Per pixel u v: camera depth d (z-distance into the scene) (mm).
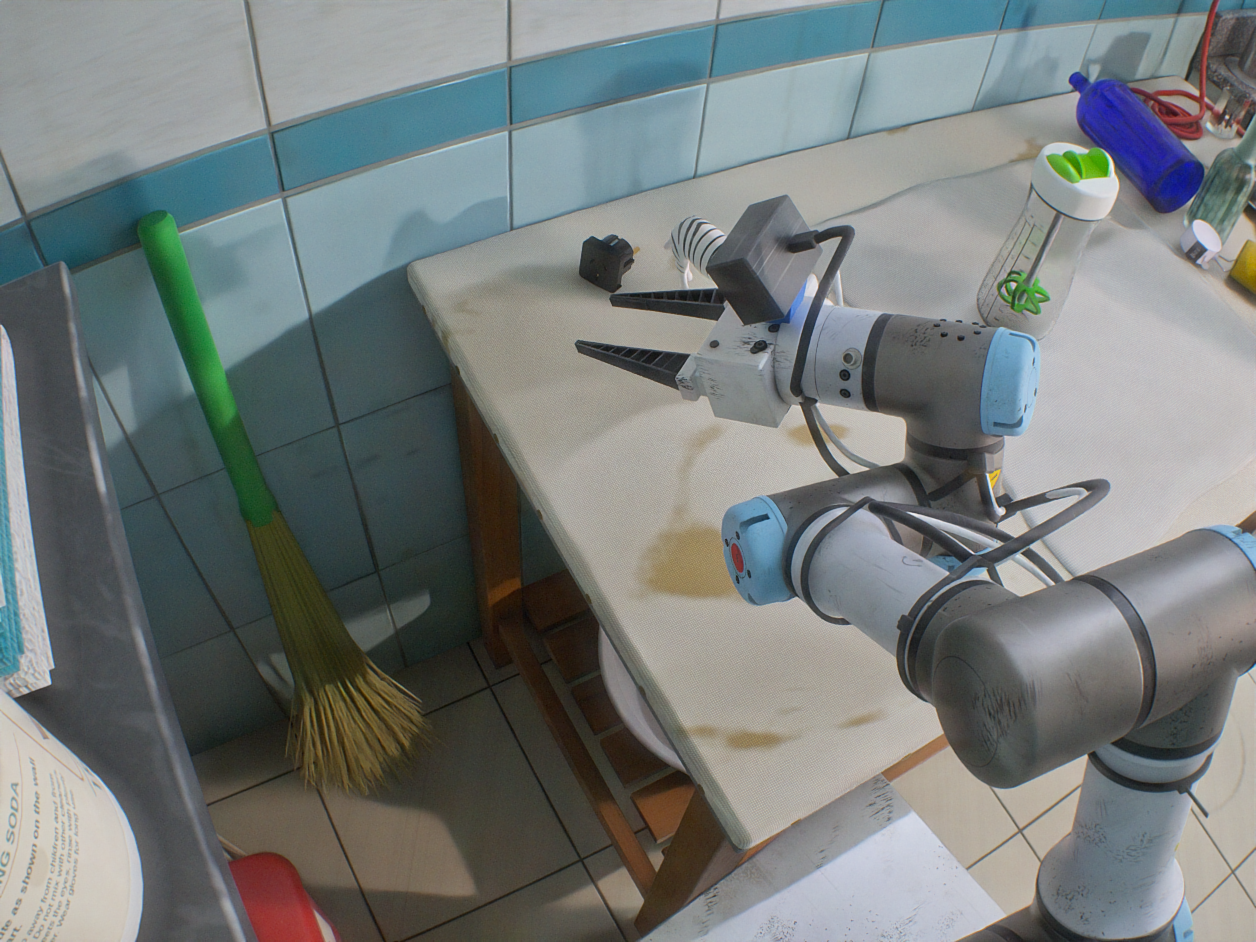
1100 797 440
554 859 1337
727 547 590
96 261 699
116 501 400
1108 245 971
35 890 214
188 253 743
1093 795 446
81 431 399
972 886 678
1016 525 748
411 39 699
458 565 1333
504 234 899
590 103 838
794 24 873
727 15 828
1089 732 357
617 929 1283
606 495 738
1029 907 515
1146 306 919
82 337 451
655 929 651
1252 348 902
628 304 718
